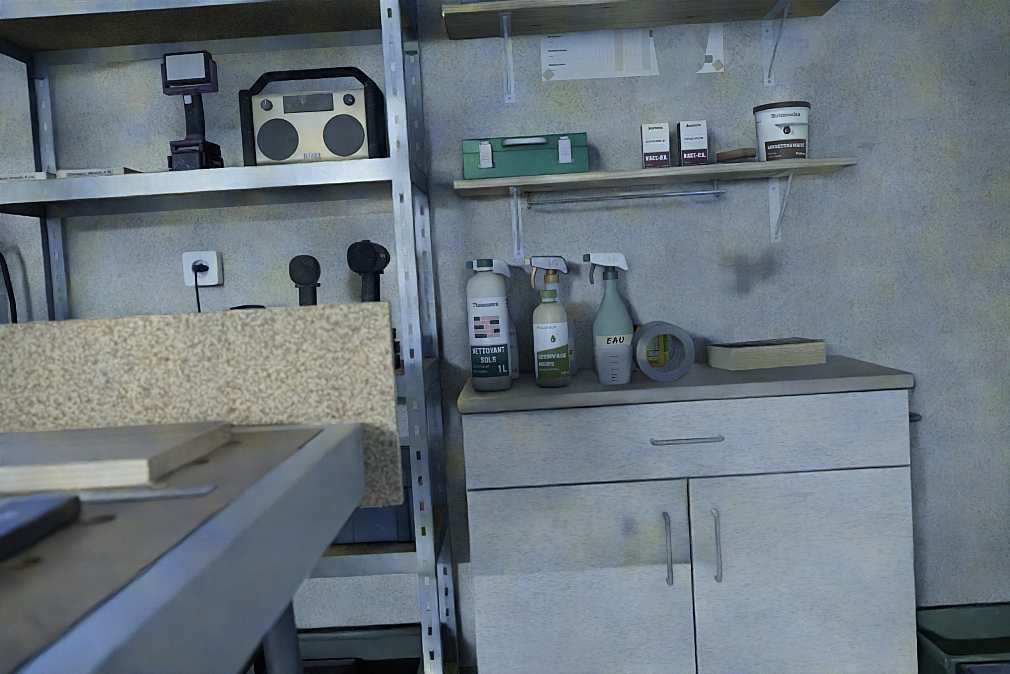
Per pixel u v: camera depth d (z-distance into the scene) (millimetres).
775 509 2055
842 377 2023
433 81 2472
